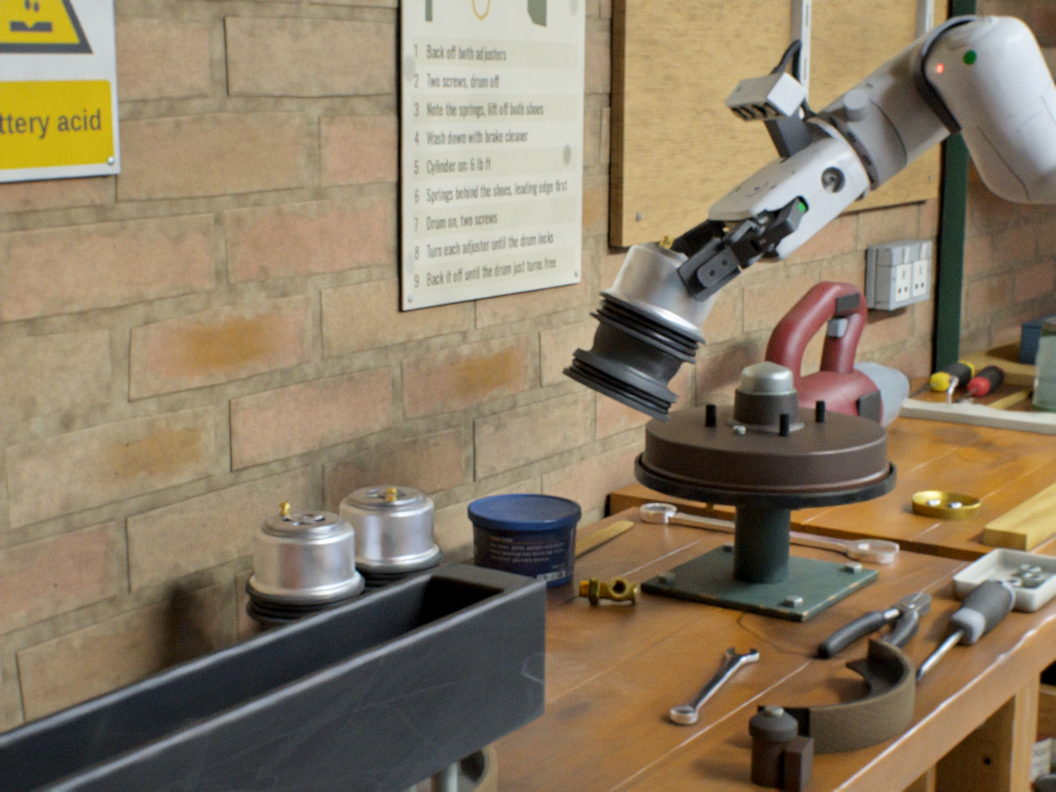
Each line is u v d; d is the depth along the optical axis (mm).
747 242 1277
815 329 1967
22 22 1190
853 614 1488
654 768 1159
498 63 1654
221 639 1431
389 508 1374
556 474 1831
